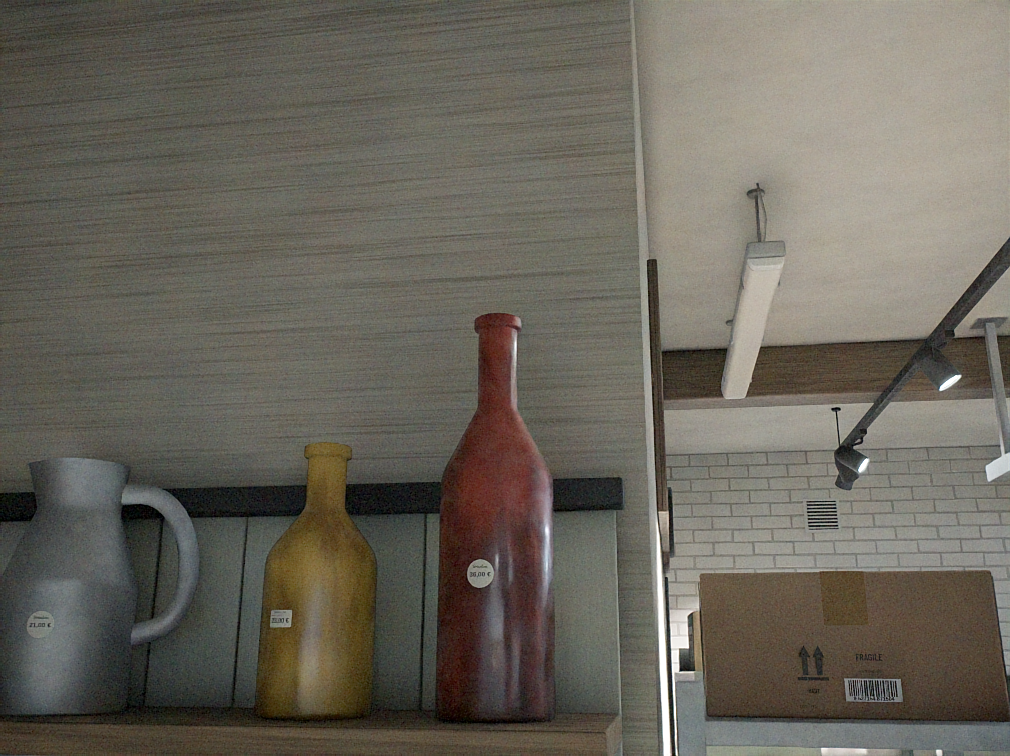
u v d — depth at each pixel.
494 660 0.834
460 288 1.175
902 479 5.415
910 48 1.840
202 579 1.087
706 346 3.650
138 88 1.346
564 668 0.993
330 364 1.176
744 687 1.072
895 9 1.728
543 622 0.864
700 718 1.010
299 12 1.335
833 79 1.941
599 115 1.209
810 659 1.065
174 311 1.235
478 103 1.245
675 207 2.505
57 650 0.902
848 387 3.543
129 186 1.302
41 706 0.886
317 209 1.241
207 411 1.187
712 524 5.526
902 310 3.255
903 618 1.057
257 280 1.227
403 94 1.268
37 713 0.883
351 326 1.186
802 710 1.053
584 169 1.192
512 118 1.230
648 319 1.916
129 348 1.231
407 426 1.136
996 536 5.248
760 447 5.461
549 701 0.852
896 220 2.575
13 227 1.315
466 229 1.196
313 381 1.174
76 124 1.347
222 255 1.246
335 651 0.867
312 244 1.228
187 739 0.801
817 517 5.416
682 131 2.138
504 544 0.863
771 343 3.611
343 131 1.268
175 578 1.093
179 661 1.065
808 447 5.456
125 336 1.237
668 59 1.877
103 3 1.401
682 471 5.637
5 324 1.273
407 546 1.058
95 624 0.927
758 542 5.453
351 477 1.130
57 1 1.417
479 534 0.867
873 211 2.523
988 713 1.016
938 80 1.942
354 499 1.049
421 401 1.142
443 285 1.180
